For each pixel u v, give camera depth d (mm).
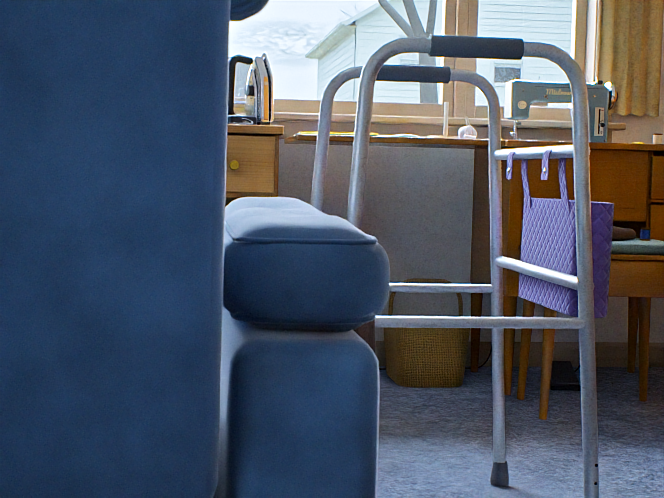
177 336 963
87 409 971
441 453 2671
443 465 2561
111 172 915
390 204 3846
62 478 986
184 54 899
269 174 3209
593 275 1940
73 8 877
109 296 944
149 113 906
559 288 2011
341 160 3814
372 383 1042
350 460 1037
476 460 2613
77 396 966
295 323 1057
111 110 901
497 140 2325
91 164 911
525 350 3315
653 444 2814
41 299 939
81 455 982
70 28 880
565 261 1985
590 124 3609
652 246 3052
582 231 1827
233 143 3190
